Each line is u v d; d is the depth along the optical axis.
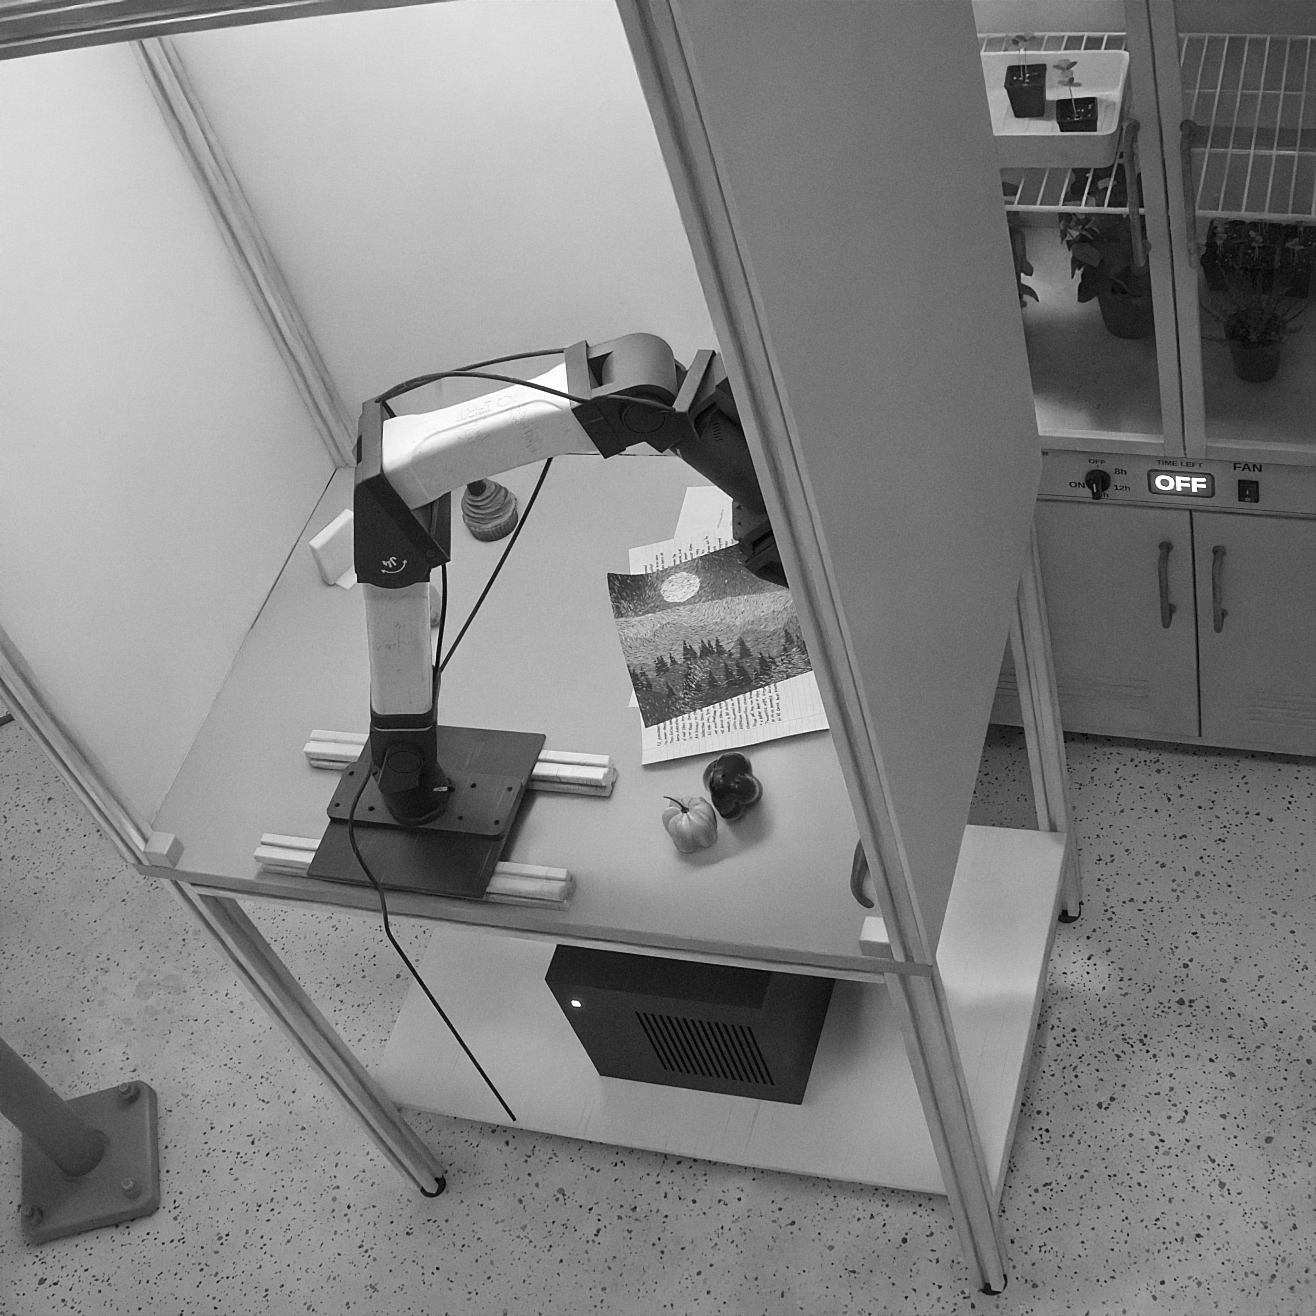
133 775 1.928
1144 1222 2.263
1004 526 1.786
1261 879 2.544
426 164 1.886
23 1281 2.608
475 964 2.510
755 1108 2.261
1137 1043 2.432
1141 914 2.561
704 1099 2.287
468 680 1.980
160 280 1.912
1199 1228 2.237
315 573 2.157
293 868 1.853
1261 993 2.429
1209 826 2.625
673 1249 2.408
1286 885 2.527
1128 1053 2.426
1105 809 2.692
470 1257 2.472
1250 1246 2.202
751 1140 2.233
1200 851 2.602
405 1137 2.448
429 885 1.764
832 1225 2.374
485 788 1.813
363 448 1.478
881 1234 2.348
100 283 1.818
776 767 1.800
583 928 1.740
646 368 1.432
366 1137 2.640
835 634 1.289
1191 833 2.625
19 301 1.705
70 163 1.755
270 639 2.103
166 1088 2.782
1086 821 2.687
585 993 2.166
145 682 1.939
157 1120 2.746
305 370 2.150
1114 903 2.584
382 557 1.518
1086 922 2.576
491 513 2.089
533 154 1.836
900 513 1.397
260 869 1.879
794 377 1.132
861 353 1.271
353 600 2.110
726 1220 2.417
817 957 1.657
